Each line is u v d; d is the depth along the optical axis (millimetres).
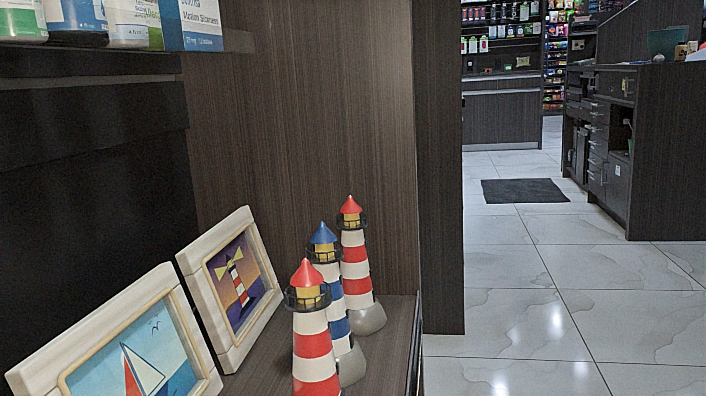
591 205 3707
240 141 755
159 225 690
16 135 456
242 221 719
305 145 741
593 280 2472
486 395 1669
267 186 766
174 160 731
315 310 435
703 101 2719
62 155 509
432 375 1793
